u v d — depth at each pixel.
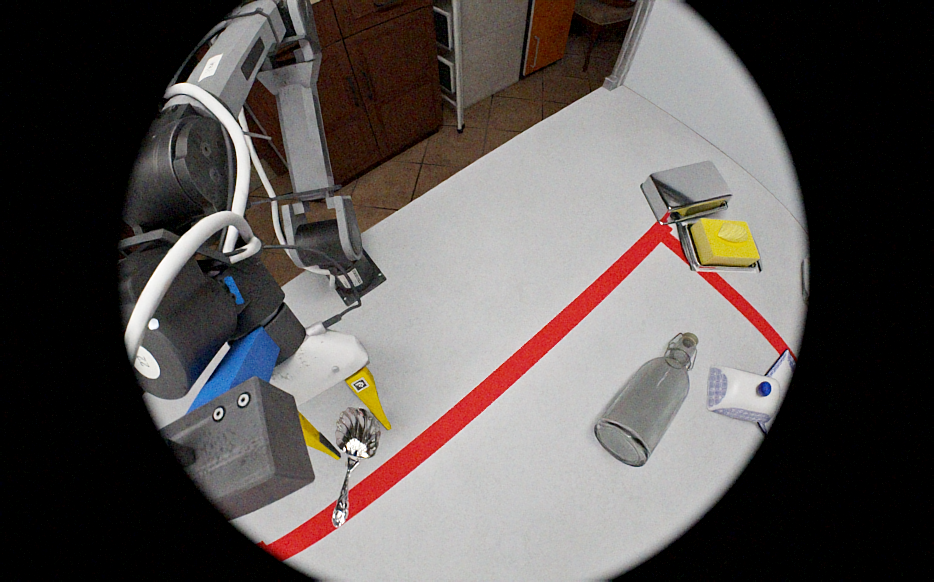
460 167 1.653
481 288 0.505
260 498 0.106
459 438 0.408
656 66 0.647
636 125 0.675
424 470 0.391
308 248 0.218
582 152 0.636
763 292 0.486
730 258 0.483
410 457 0.398
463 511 0.367
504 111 1.850
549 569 0.330
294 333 0.221
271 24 0.247
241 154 0.166
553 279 0.509
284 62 0.360
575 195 0.585
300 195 0.365
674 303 0.484
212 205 0.156
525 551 0.343
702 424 0.400
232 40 0.207
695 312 0.476
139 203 0.139
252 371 0.156
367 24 1.029
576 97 1.909
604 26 1.750
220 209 0.161
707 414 0.405
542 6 1.557
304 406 0.428
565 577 0.323
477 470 0.389
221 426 0.110
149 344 0.118
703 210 0.526
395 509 0.369
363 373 0.259
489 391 0.434
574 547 0.341
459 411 0.423
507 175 0.611
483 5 1.386
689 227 0.548
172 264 0.098
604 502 0.365
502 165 0.623
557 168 0.617
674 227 0.549
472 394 0.433
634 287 0.499
